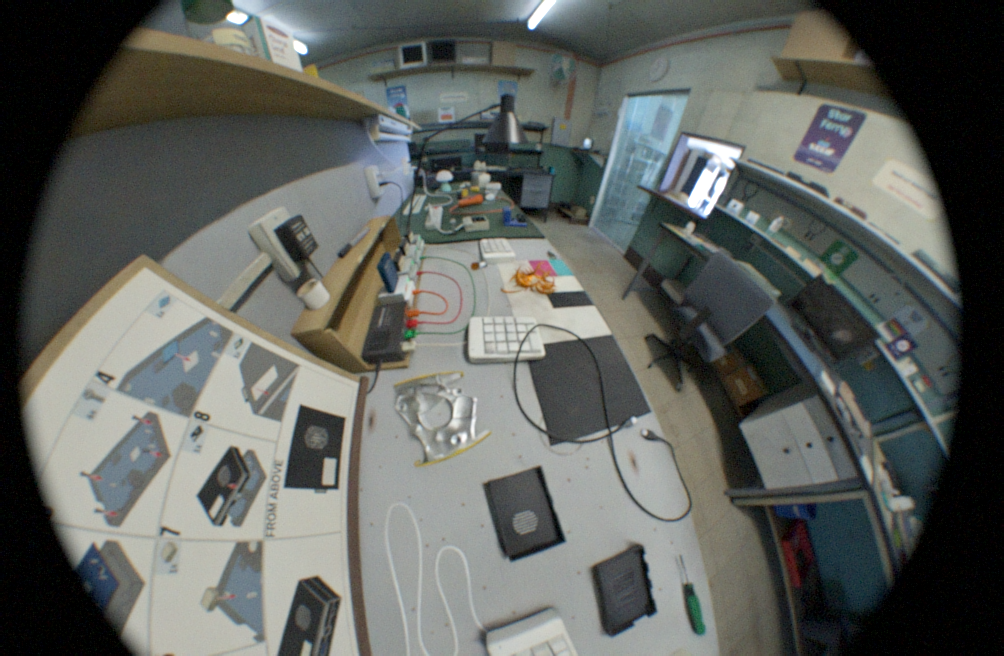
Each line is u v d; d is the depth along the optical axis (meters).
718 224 0.889
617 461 0.218
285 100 0.104
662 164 2.178
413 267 0.429
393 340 0.290
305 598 0.063
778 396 0.529
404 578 0.131
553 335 0.349
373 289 0.417
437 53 0.917
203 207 0.080
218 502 0.054
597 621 0.091
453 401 0.271
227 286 0.135
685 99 1.075
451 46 0.871
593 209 2.491
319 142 0.254
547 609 0.105
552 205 3.009
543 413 0.264
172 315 0.057
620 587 0.113
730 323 0.575
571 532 0.169
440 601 0.118
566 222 2.796
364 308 0.378
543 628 0.084
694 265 1.224
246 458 0.093
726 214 0.795
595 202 2.395
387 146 0.652
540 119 1.809
